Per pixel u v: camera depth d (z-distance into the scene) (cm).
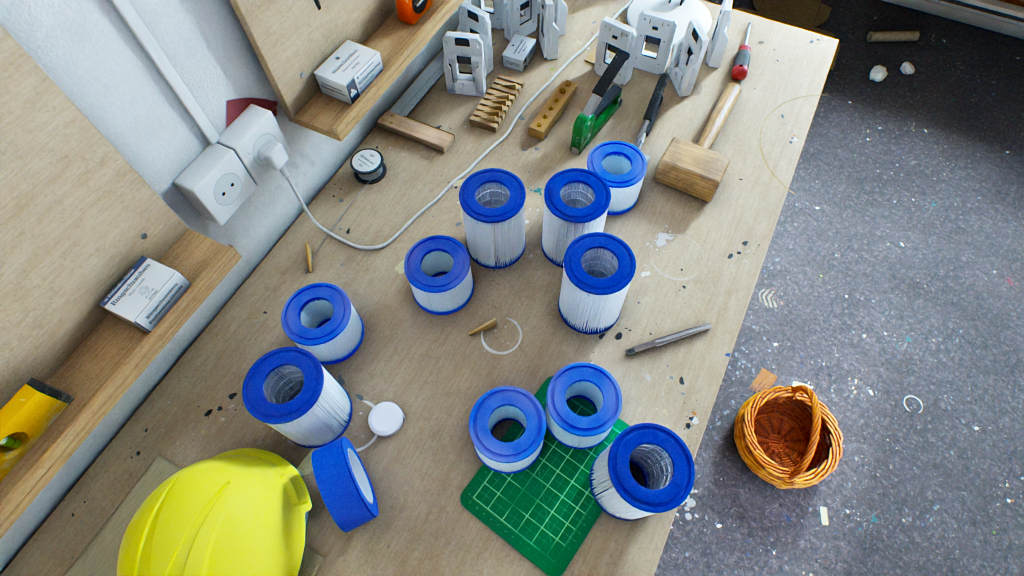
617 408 76.4
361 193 105.3
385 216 102.7
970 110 236.4
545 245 95.9
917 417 174.1
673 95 116.6
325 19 86.0
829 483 165.1
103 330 70.7
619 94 110.6
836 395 177.8
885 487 164.3
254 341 91.0
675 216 101.9
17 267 59.4
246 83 81.0
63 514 78.6
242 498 65.8
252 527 64.7
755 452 156.5
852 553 156.0
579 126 103.1
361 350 90.0
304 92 88.3
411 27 98.2
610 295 80.5
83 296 67.7
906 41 257.7
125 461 82.1
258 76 82.5
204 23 71.1
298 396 71.5
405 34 97.3
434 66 121.1
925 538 157.6
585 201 92.0
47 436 64.3
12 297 60.1
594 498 78.1
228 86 78.4
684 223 101.1
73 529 77.6
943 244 204.5
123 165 65.7
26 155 55.8
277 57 80.4
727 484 165.3
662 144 110.2
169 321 70.1
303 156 98.9
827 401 176.9
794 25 262.3
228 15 73.8
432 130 110.5
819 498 163.1
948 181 218.4
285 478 73.4
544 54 121.6
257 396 71.6
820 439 171.3
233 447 82.9
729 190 104.6
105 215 66.1
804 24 262.7
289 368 76.1
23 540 77.5
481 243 90.7
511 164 108.2
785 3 270.2
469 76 115.1
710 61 119.4
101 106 63.6
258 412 70.8
